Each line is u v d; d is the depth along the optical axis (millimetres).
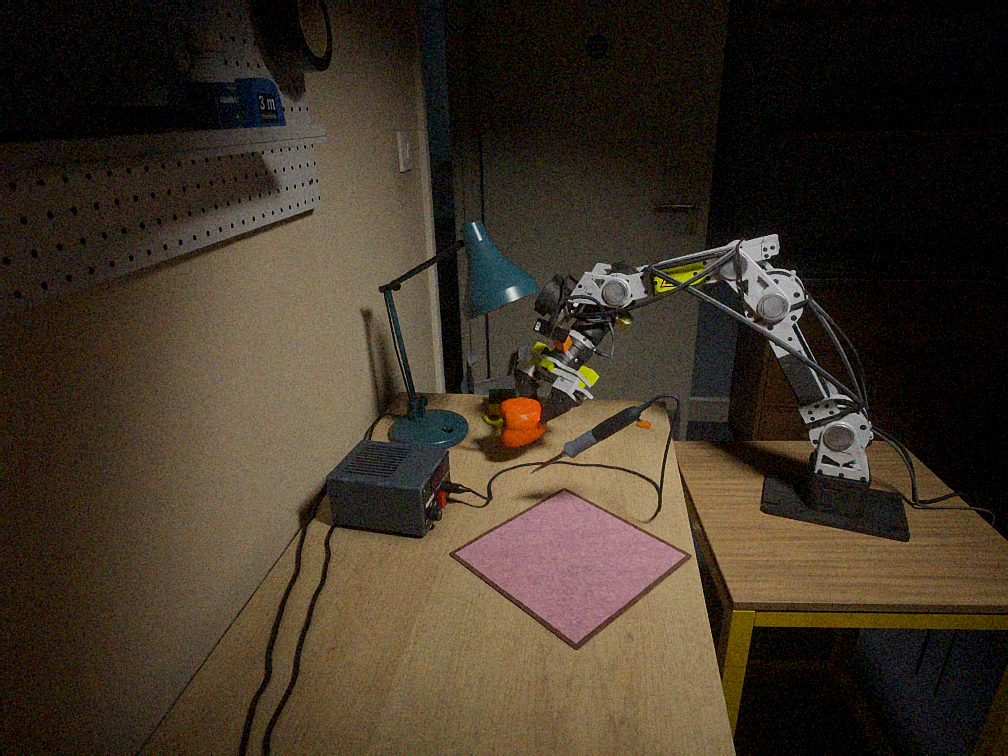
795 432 2365
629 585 822
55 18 505
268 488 907
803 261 2359
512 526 944
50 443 541
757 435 2405
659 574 840
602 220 2388
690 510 1100
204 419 753
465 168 2460
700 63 2117
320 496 1030
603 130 2265
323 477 1092
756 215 2528
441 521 963
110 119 565
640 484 1044
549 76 2235
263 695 682
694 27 2081
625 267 1058
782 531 992
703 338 2758
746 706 1524
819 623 866
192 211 683
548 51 2205
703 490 1103
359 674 704
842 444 966
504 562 870
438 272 5283
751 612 862
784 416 2346
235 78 680
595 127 2267
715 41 2083
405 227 1498
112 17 563
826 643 1695
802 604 852
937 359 2185
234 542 826
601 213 2379
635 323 2516
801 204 2488
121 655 632
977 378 2190
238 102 636
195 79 605
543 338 2628
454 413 1262
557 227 2436
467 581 839
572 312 1086
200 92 609
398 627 767
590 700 666
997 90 2007
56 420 546
